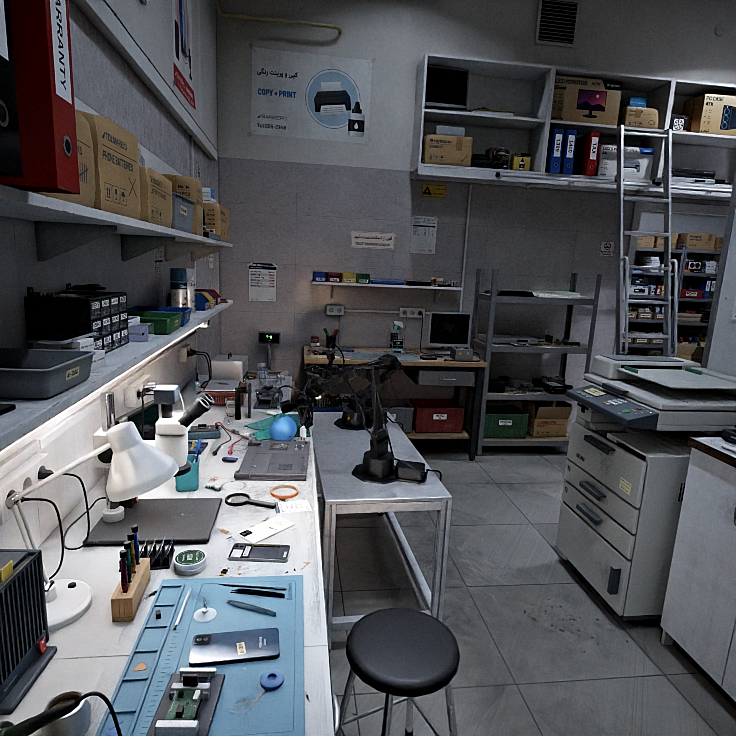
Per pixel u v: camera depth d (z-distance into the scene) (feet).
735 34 14.231
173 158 8.630
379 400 6.884
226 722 2.687
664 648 7.125
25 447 3.915
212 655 3.098
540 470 13.335
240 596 3.695
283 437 6.778
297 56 12.973
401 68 13.338
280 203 13.621
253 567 4.067
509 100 13.790
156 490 5.315
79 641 3.210
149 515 4.691
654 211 15.196
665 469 6.950
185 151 9.509
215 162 12.847
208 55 11.690
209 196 9.106
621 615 7.408
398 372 14.961
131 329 4.979
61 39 2.320
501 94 13.733
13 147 1.952
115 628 3.336
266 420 7.779
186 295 7.170
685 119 13.928
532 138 13.866
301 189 13.615
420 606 7.762
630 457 7.162
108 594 3.664
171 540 4.165
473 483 12.322
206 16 11.361
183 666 3.040
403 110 13.549
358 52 13.135
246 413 8.110
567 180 13.292
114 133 3.803
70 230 4.082
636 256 26.887
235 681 2.950
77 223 4.078
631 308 26.631
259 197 13.525
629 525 7.155
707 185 14.003
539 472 13.197
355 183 13.756
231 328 14.113
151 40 7.298
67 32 2.382
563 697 6.221
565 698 6.208
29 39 2.190
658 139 13.767
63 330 3.916
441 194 14.089
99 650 3.145
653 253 26.971
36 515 4.161
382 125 13.559
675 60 14.170
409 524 10.219
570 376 15.665
